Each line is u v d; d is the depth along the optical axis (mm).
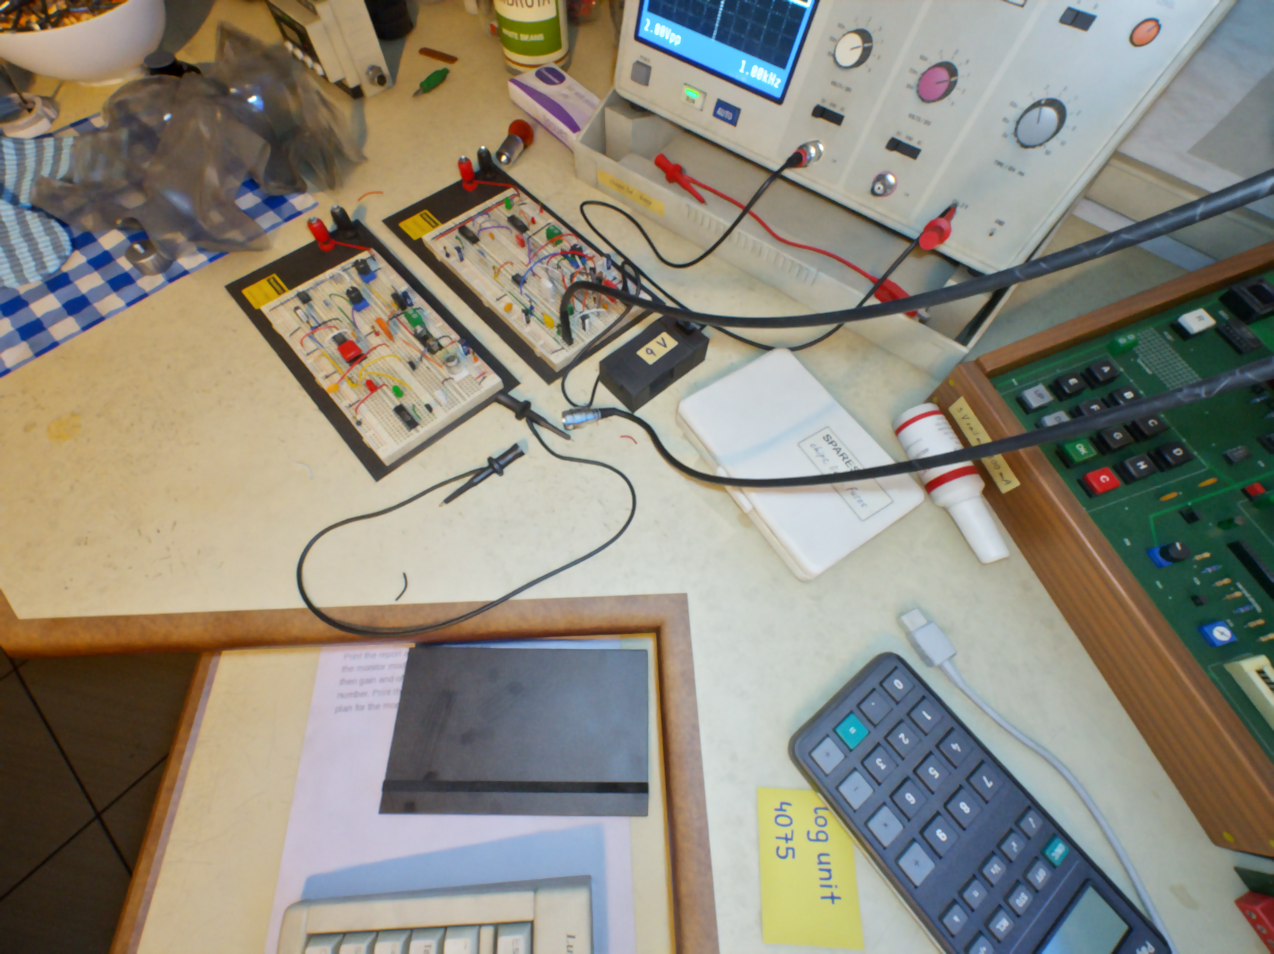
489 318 388
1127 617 267
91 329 383
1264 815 231
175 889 313
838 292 377
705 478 293
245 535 316
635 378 343
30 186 439
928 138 327
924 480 327
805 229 436
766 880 247
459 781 329
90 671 976
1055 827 247
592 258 406
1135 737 277
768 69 358
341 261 410
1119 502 291
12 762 909
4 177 444
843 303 380
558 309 382
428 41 559
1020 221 322
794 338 391
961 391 331
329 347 363
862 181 360
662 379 368
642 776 333
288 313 376
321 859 320
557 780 331
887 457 320
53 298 393
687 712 278
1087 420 155
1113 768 270
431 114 503
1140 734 277
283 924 292
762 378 345
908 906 235
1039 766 270
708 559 315
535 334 372
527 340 373
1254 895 245
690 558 315
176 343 378
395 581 306
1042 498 296
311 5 443
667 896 316
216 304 395
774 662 290
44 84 513
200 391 361
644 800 327
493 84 526
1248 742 237
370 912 290
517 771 333
